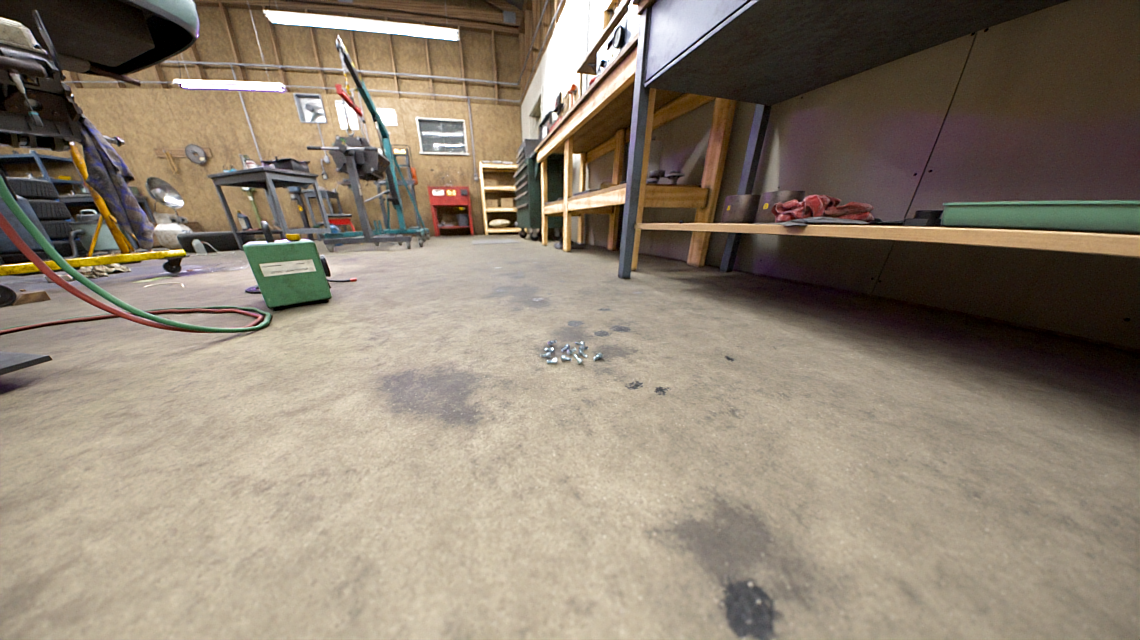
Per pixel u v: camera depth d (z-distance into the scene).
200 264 1.910
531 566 0.186
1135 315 0.437
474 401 0.365
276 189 4.851
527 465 0.267
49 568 0.172
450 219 5.776
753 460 0.266
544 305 0.787
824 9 0.525
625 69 1.102
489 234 6.098
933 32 0.565
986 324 0.599
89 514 0.211
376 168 2.560
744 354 0.482
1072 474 0.227
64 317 0.743
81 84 3.786
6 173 3.810
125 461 0.265
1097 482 0.217
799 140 0.968
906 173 0.723
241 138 4.467
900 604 0.156
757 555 0.188
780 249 1.081
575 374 0.427
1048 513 0.197
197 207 4.648
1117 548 0.167
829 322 0.627
